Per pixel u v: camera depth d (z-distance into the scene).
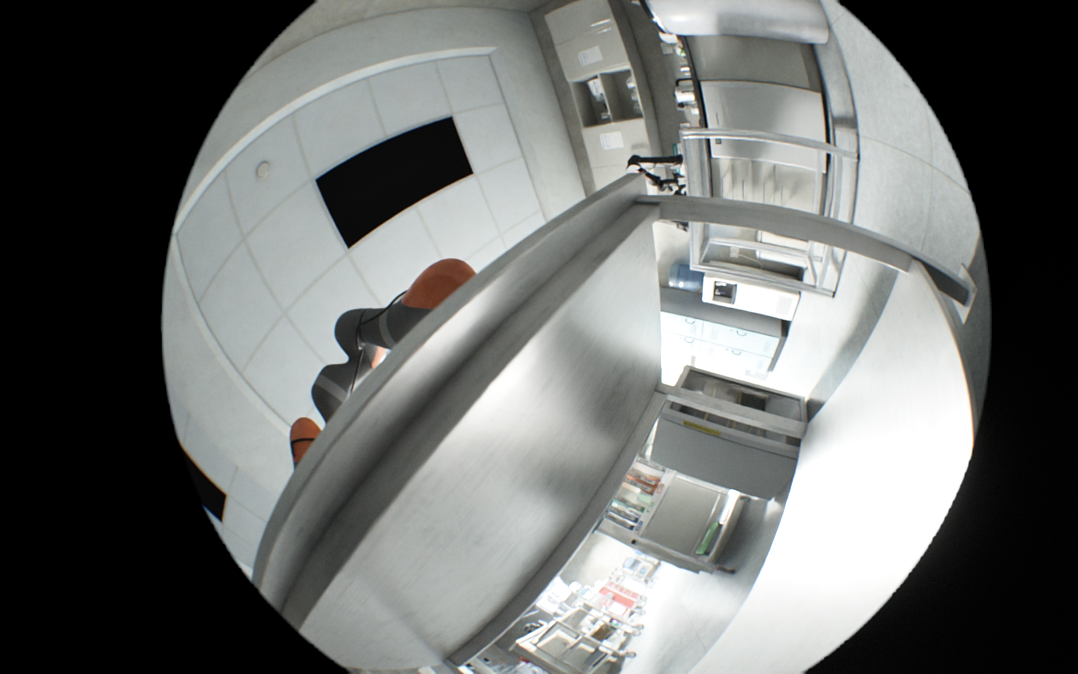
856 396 0.311
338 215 1.061
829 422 0.409
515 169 2.124
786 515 0.407
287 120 0.428
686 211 0.406
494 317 0.259
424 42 0.821
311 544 0.082
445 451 0.178
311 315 1.049
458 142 1.589
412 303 0.545
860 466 0.205
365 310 0.600
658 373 0.847
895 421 0.149
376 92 0.881
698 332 2.664
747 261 2.216
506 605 0.400
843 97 0.351
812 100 0.613
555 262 0.316
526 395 0.325
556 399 0.382
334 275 1.147
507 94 1.685
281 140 0.472
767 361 2.302
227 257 0.390
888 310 0.231
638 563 5.277
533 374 0.328
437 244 1.744
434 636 0.189
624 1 0.902
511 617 0.370
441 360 0.217
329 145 0.811
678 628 0.784
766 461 0.929
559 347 0.361
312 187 0.836
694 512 1.583
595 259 0.322
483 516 0.294
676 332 2.863
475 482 0.274
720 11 0.367
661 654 0.575
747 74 0.781
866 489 0.155
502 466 0.311
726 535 1.335
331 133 0.780
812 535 0.236
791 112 0.775
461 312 0.225
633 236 0.364
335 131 0.797
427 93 1.194
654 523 1.617
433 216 1.650
